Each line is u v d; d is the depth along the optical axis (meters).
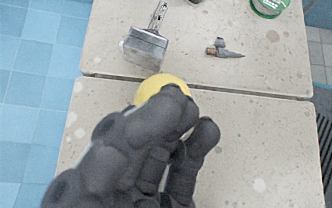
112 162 0.092
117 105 0.254
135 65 0.271
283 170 0.257
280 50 0.305
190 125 0.143
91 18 0.283
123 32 0.282
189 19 0.301
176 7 0.304
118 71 0.267
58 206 0.080
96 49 0.271
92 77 0.264
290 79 0.294
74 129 0.240
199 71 0.280
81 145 0.237
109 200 0.093
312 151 0.268
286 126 0.273
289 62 0.302
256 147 0.261
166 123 0.096
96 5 0.289
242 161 0.254
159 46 0.235
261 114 0.274
